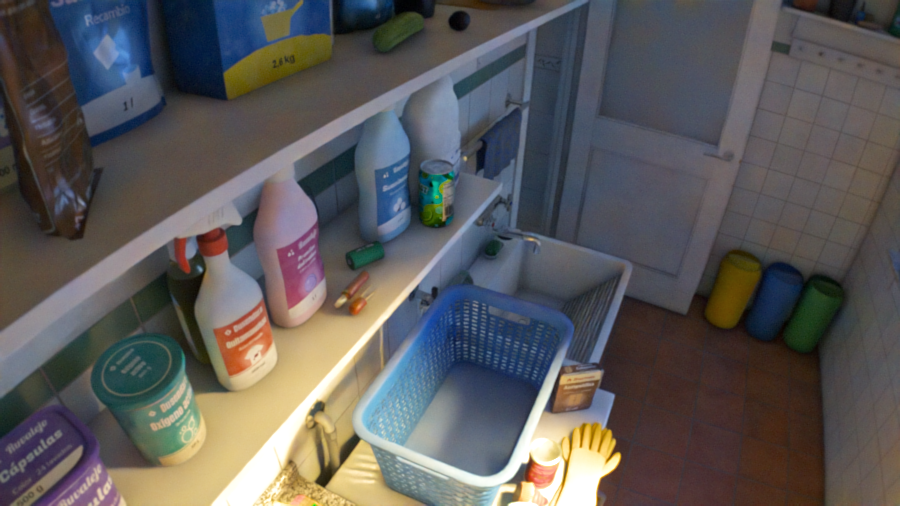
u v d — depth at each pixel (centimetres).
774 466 214.3
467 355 153.9
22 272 30.3
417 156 100.5
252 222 81.7
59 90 32.2
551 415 137.1
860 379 206.6
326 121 51.3
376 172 87.3
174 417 53.7
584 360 156.9
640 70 245.0
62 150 33.0
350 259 88.2
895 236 209.1
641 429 234.0
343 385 125.2
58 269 30.9
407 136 99.1
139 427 51.5
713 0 212.4
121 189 39.6
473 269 184.8
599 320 171.9
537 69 289.2
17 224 35.0
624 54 244.8
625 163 272.5
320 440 122.1
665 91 244.3
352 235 97.9
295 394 67.6
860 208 243.7
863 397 197.4
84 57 41.7
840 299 251.3
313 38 64.7
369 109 56.6
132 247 34.0
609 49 247.0
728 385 255.6
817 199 253.4
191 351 72.3
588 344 165.0
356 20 81.0
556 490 118.9
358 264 88.0
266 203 67.7
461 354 149.0
